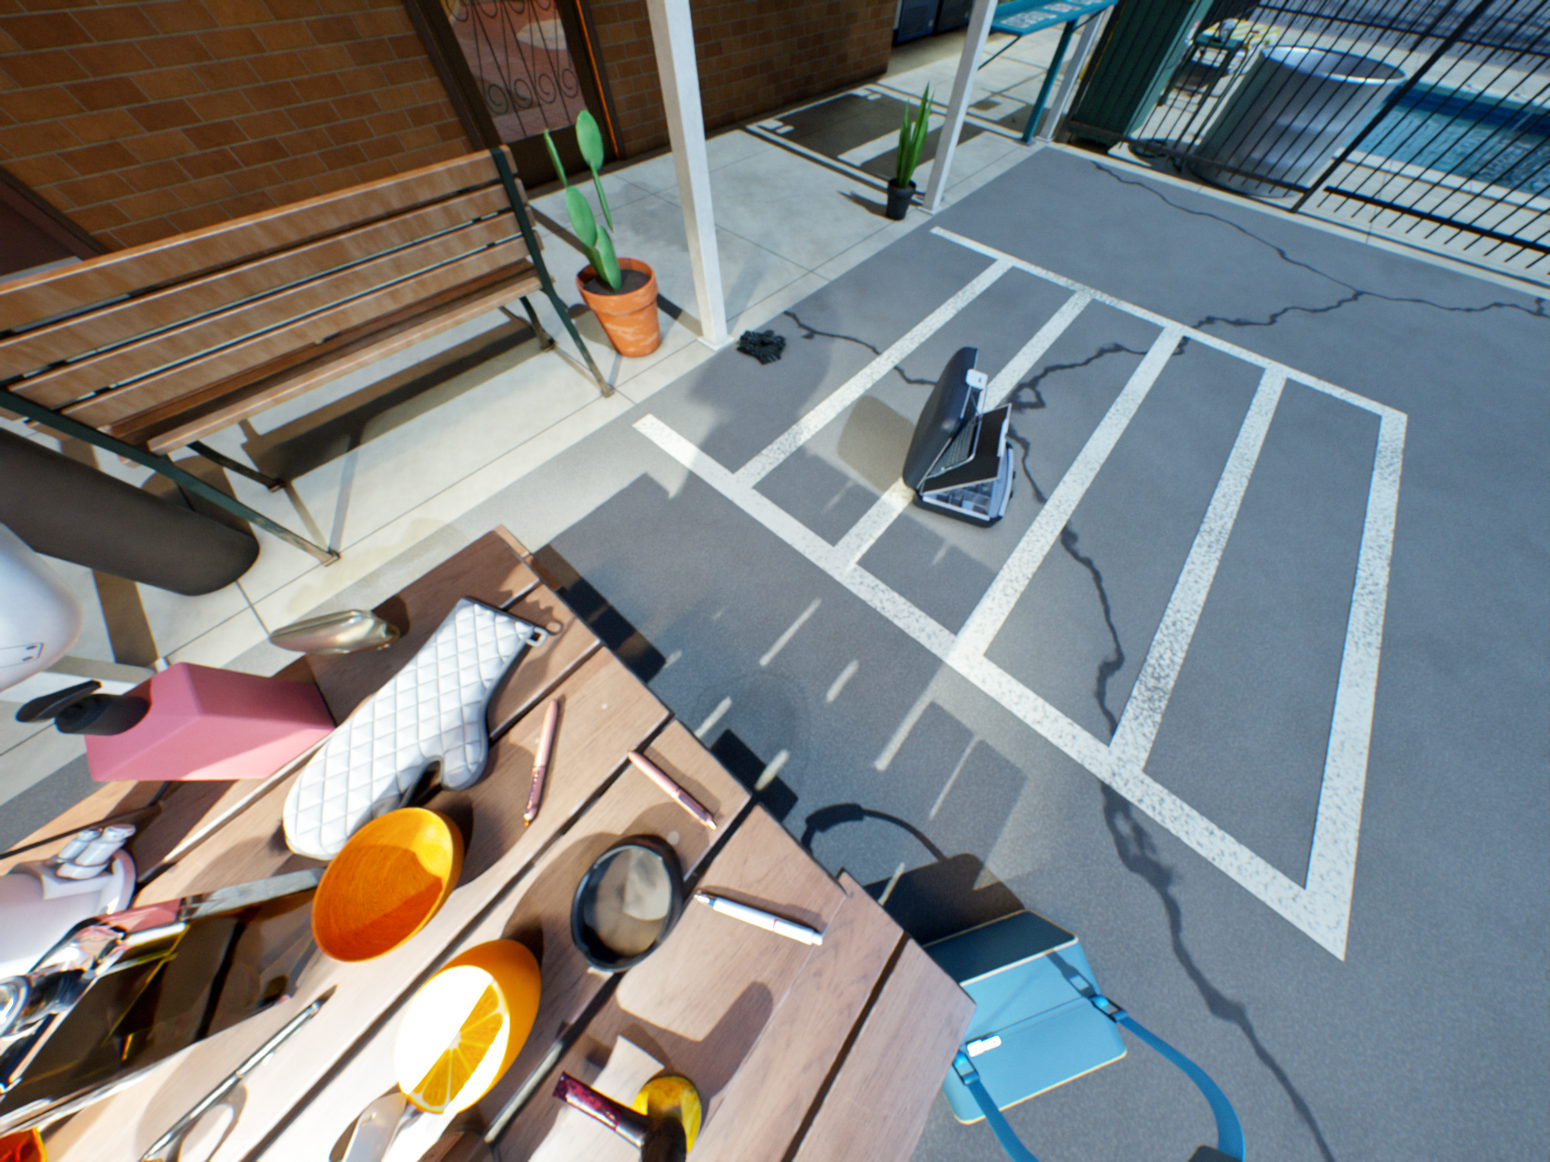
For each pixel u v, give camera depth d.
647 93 2.884
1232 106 3.007
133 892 0.399
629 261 1.790
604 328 1.806
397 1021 0.357
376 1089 0.338
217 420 1.067
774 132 3.393
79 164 1.617
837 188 2.910
